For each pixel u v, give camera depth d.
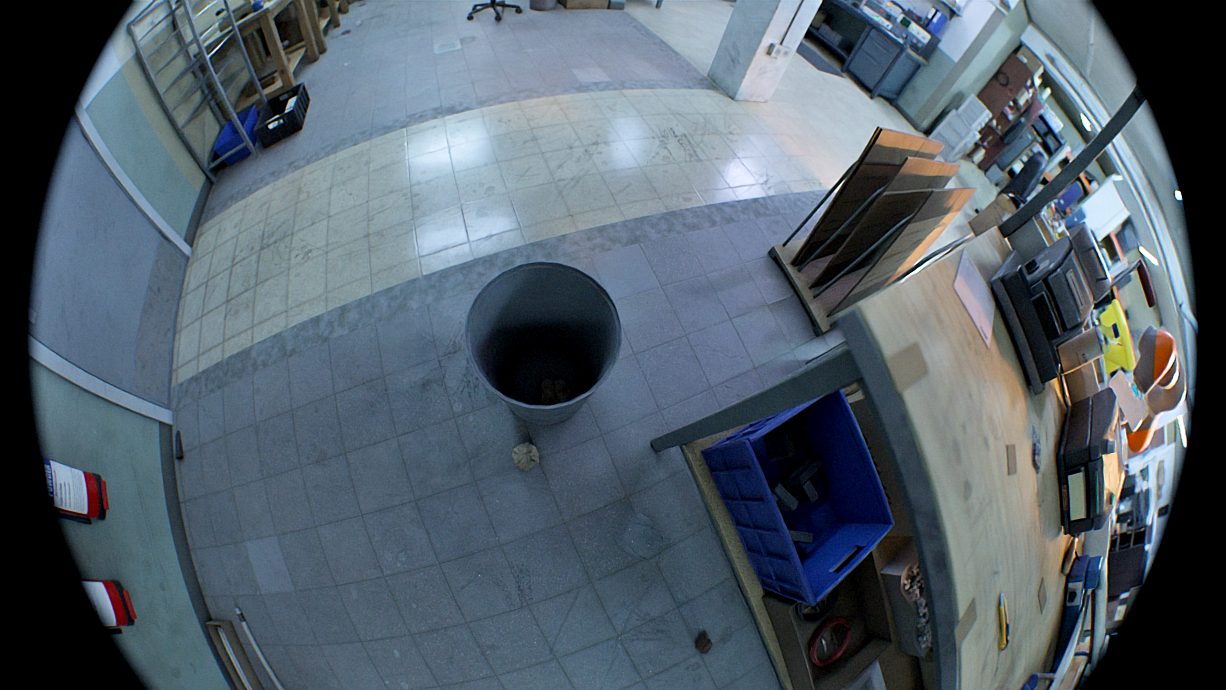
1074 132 1.582
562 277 0.802
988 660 0.135
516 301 0.856
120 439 0.342
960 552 0.195
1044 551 0.203
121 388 0.402
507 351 1.022
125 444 0.364
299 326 0.992
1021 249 0.451
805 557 0.710
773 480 0.807
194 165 0.903
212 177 1.080
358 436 0.914
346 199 1.219
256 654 0.466
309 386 0.930
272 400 0.876
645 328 1.215
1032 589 0.176
